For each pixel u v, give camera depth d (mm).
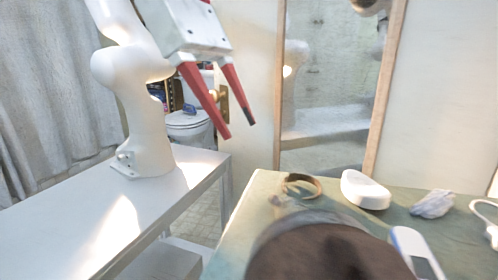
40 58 1799
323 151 804
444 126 571
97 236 608
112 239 600
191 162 949
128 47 723
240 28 911
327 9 673
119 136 2436
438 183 610
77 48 2063
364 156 715
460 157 566
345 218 210
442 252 338
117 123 2389
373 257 124
